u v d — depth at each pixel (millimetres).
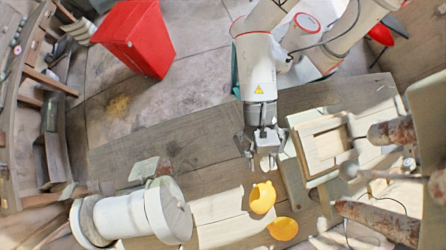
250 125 331
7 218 407
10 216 448
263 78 280
